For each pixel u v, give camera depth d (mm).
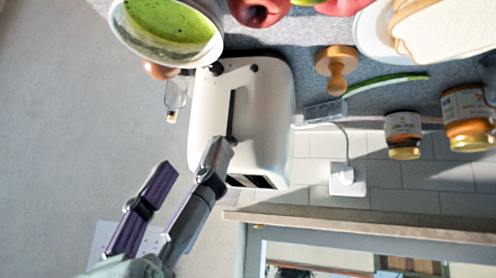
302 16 351
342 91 404
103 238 878
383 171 695
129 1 297
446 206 634
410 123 566
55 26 1325
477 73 436
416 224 647
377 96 539
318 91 541
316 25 365
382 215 673
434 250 702
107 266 104
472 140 444
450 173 651
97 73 1134
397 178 681
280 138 393
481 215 609
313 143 770
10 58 1354
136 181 914
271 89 401
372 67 446
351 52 396
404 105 566
